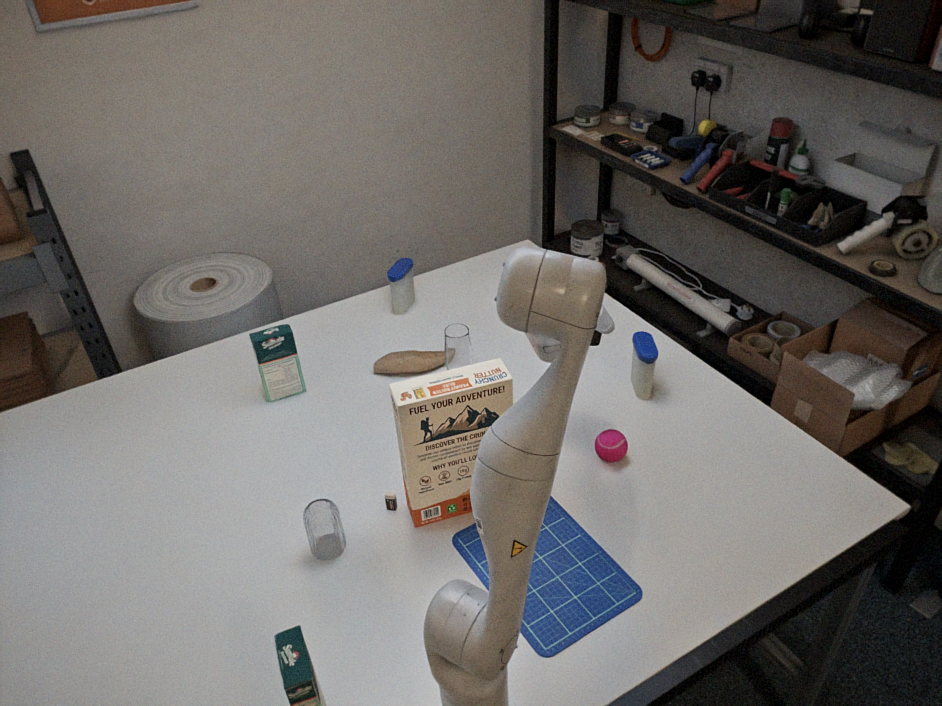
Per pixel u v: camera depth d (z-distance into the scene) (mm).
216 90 2339
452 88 2770
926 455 2065
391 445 1580
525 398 808
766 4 2073
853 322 2106
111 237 2396
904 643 2072
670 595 1254
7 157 2132
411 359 1743
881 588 2217
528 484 800
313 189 2681
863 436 2087
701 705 1958
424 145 2830
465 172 2990
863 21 1768
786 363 2100
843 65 1763
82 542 1403
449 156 2913
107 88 2177
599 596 1256
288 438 1611
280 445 1595
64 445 1625
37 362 2064
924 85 1618
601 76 3055
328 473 1521
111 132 2242
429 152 2856
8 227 1849
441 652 879
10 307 2341
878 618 2138
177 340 2228
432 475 1329
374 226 2894
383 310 2005
